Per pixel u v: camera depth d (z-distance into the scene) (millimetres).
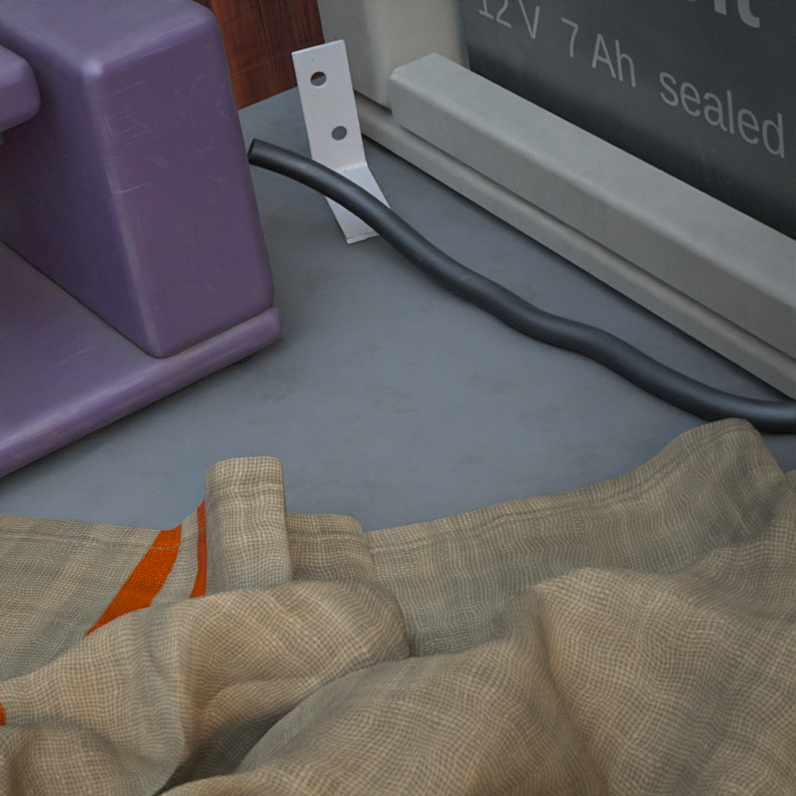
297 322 527
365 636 372
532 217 528
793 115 446
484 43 560
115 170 472
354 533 439
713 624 356
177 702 362
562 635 369
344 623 371
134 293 490
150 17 471
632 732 361
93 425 495
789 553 365
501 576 419
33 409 493
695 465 419
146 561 454
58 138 489
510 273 525
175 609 368
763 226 460
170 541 456
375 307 525
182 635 365
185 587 441
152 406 509
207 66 472
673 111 488
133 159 472
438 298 522
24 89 468
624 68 500
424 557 433
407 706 338
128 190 475
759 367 455
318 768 330
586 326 484
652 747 359
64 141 486
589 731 361
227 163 485
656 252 476
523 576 416
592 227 499
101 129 467
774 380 451
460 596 419
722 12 455
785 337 441
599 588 369
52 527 472
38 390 500
